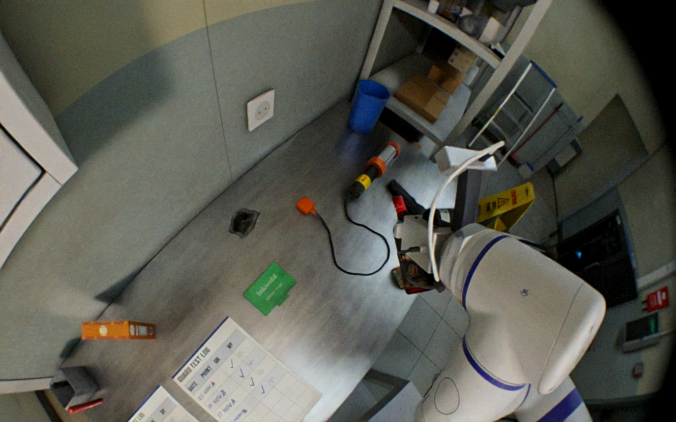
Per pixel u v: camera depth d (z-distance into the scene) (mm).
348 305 559
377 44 593
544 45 657
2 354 248
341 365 510
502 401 124
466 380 160
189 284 563
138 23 176
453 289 217
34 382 369
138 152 339
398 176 701
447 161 205
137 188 391
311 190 664
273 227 621
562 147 1223
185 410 458
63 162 113
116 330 396
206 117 406
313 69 534
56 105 172
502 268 148
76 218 308
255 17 289
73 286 383
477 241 190
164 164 408
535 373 88
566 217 1598
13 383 291
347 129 761
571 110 838
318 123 763
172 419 447
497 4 674
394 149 678
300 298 562
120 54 194
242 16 272
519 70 1171
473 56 791
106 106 234
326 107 771
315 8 347
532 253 130
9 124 63
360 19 470
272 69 431
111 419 427
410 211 658
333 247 603
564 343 67
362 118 690
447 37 1393
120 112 260
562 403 87
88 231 348
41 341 356
